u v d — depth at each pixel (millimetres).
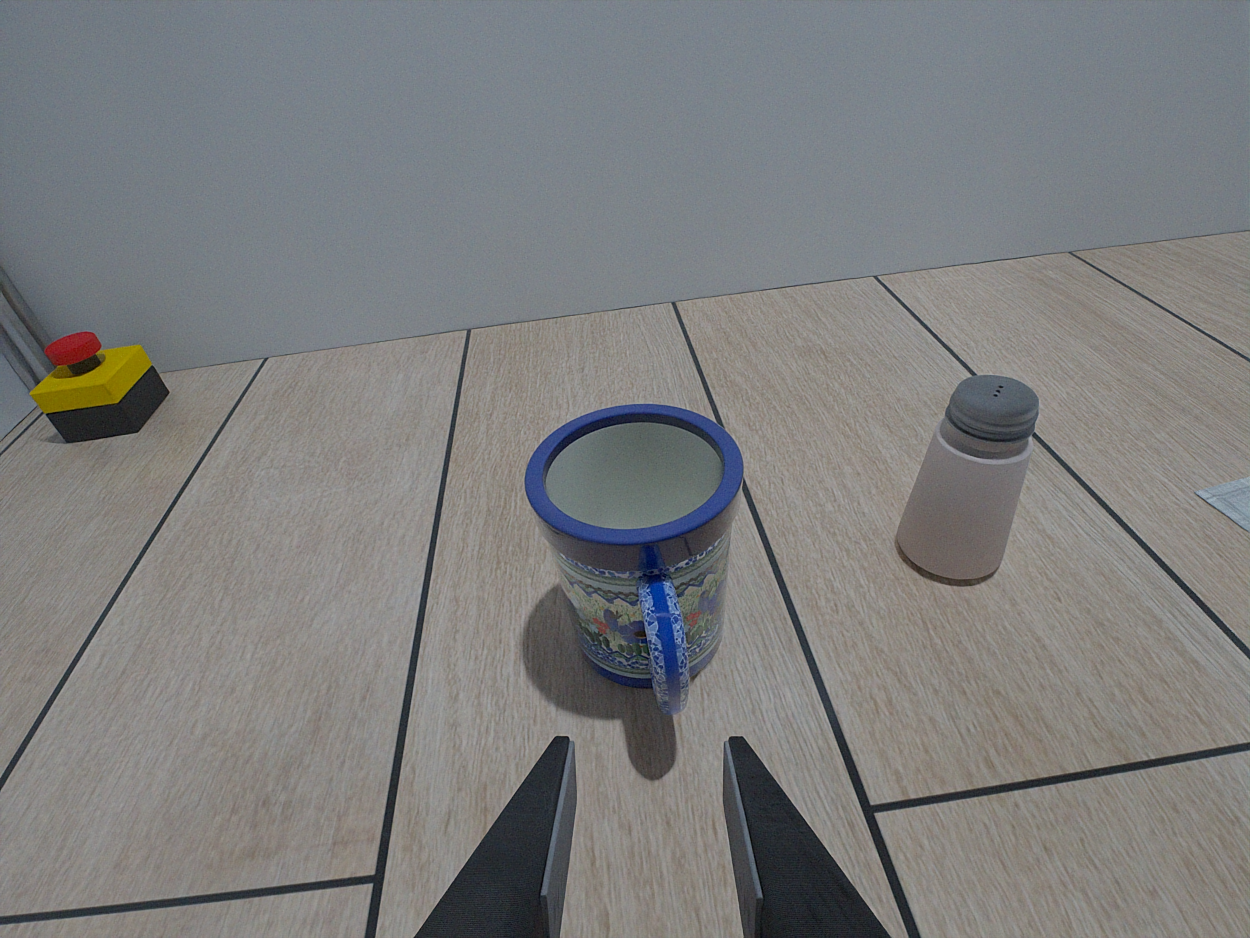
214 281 607
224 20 483
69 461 548
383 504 462
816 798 280
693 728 311
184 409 596
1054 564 363
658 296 659
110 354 579
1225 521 374
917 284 643
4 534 479
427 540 429
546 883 117
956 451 320
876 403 497
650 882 262
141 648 381
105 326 623
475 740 317
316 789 305
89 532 471
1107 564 359
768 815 131
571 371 578
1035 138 593
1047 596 347
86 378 546
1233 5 536
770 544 397
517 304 651
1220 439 428
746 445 473
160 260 589
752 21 517
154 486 507
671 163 580
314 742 324
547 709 326
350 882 272
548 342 624
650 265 638
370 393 584
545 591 386
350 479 489
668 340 604
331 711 337
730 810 147
